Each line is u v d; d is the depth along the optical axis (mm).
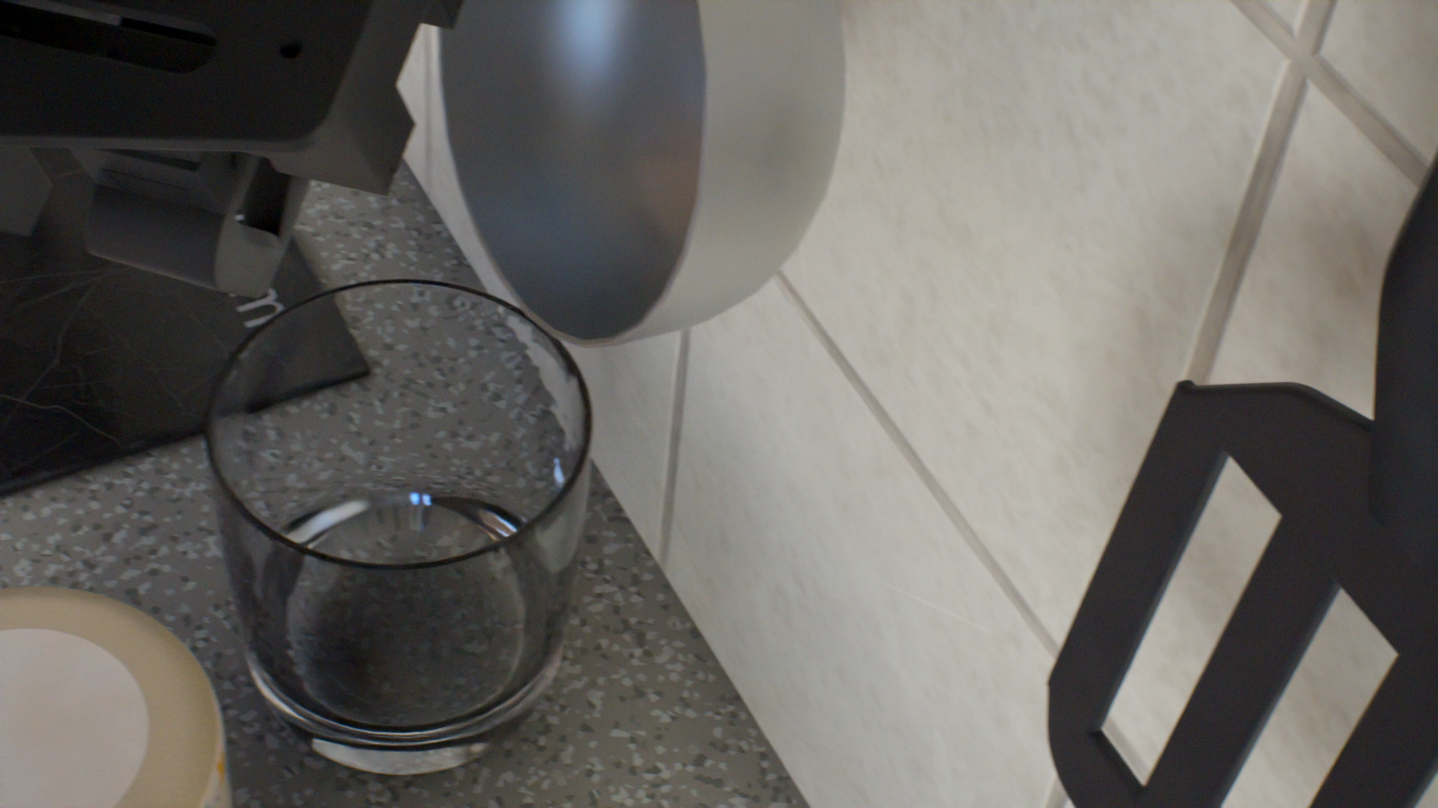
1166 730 409
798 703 559
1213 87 342
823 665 538
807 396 502
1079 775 338
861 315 467
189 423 632
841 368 483
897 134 432
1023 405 420
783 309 500
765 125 332
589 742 580
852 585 510
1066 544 421
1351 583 279
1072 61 373
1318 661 361
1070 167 383
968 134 409
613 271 388
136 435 628
